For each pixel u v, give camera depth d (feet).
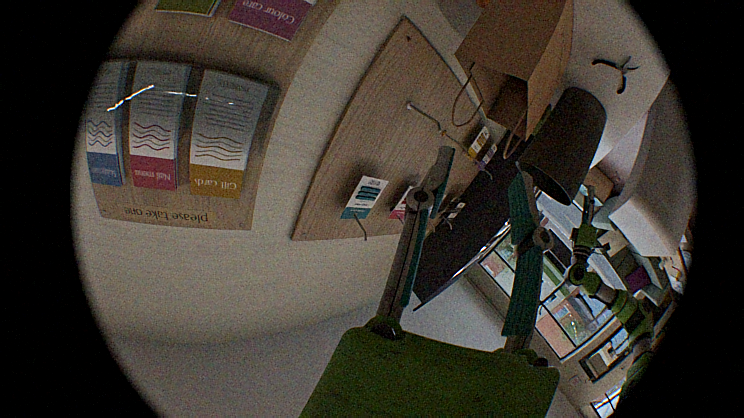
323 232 1.661
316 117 1.003
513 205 0.403
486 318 7.226
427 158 1.803
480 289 8.872
